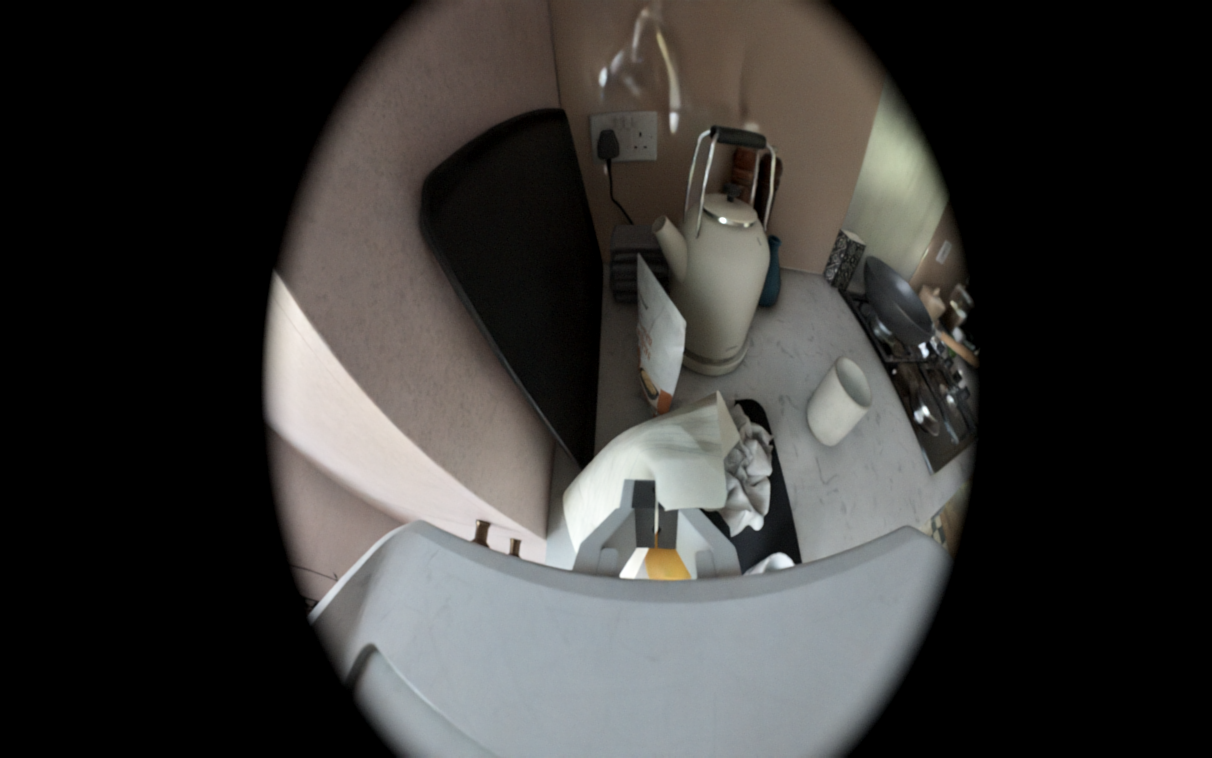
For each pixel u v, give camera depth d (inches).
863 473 10.87
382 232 2.76
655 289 10.00
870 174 13.44
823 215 18.00
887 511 9.19
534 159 9.38
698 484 3.25
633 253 16.76
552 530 11.35
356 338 2.44
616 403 15.06
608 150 15.43
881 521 9.03
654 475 3.68
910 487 9.34
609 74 12.45
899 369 14.42
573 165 16.03
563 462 13.25
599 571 2.38
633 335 18.02
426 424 4.23
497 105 6.06
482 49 4.37
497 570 2.02
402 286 3.46
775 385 14.99
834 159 13.92
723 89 12.60
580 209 17.60
